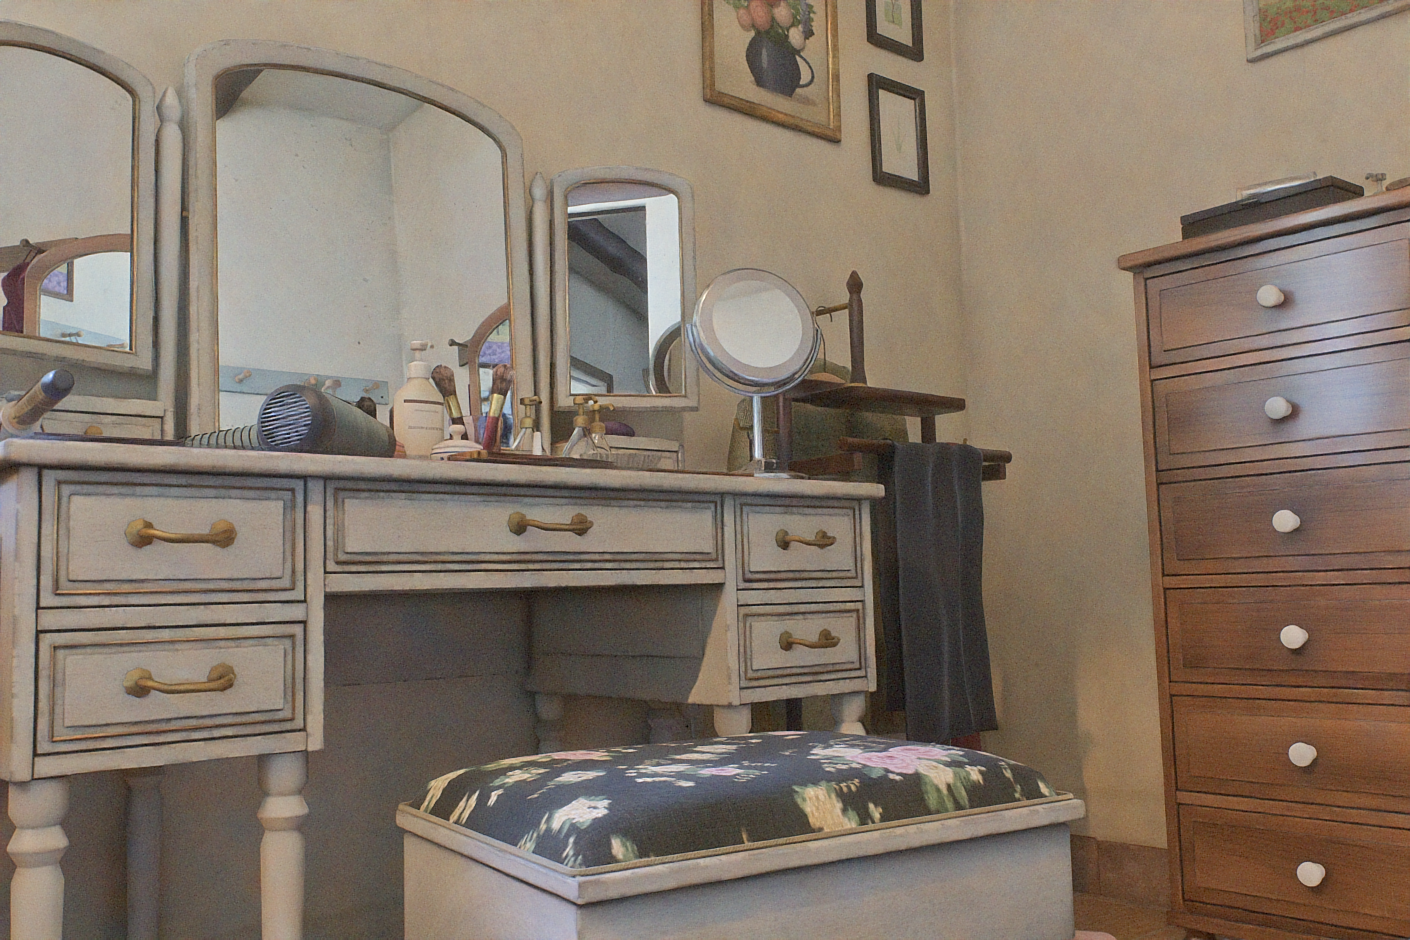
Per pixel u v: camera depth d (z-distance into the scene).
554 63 2.141
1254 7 2.341
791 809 0.974
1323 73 2.252
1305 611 1.829
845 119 2.618
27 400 1.190
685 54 2.340
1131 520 2.499
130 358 1.575
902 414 2.298
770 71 2.477
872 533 2.358
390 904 1.815
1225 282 1.940
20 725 1.086
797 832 0.964
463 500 1.390
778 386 2.140
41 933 1.091
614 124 2.214
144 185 1.609
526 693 1.995
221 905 1.662
